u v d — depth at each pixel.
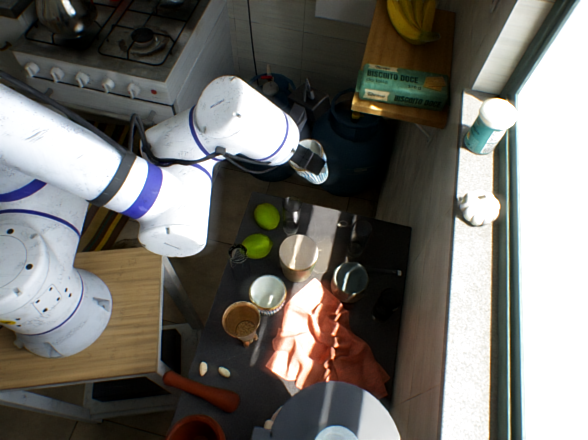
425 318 0.750
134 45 1.388
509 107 0.667
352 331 0.923
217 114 0.645
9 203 0.778
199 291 1.844
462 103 0.778
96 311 0.929
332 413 0.495
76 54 1.361
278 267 0.988
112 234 1.948
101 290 0.963
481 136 0.685
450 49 1.056
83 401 1.490
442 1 1.458
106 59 1.355
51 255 0.770
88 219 1.986
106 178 0.564
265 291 0.931
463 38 0.973
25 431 1.556
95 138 0.562
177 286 1.234
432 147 1.043
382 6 1.128
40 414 1.586
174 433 0.731
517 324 0.538
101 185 0.565
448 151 0.866
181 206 0.635
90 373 0.914
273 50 1.914
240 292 0.955
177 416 0.827
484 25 0.809
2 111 0.477
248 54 1.966
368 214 2.070
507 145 0.694
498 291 0.597
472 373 0.543
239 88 0.634
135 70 1.337
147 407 1.480
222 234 1.984
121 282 1.016
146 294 1.005
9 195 0.759
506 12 0.687
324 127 1.859
